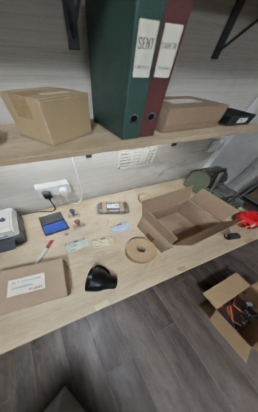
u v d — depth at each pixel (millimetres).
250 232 727
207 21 381
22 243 635
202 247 657
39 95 270
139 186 961
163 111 380
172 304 1168
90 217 752
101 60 307
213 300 1024
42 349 961
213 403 837
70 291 513
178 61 435
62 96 278
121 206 767
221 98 601
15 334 430
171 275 566
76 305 486
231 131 457
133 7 200
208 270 1370
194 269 1371
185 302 1181
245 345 862
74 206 802
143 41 227
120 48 250
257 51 491
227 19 392
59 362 924
